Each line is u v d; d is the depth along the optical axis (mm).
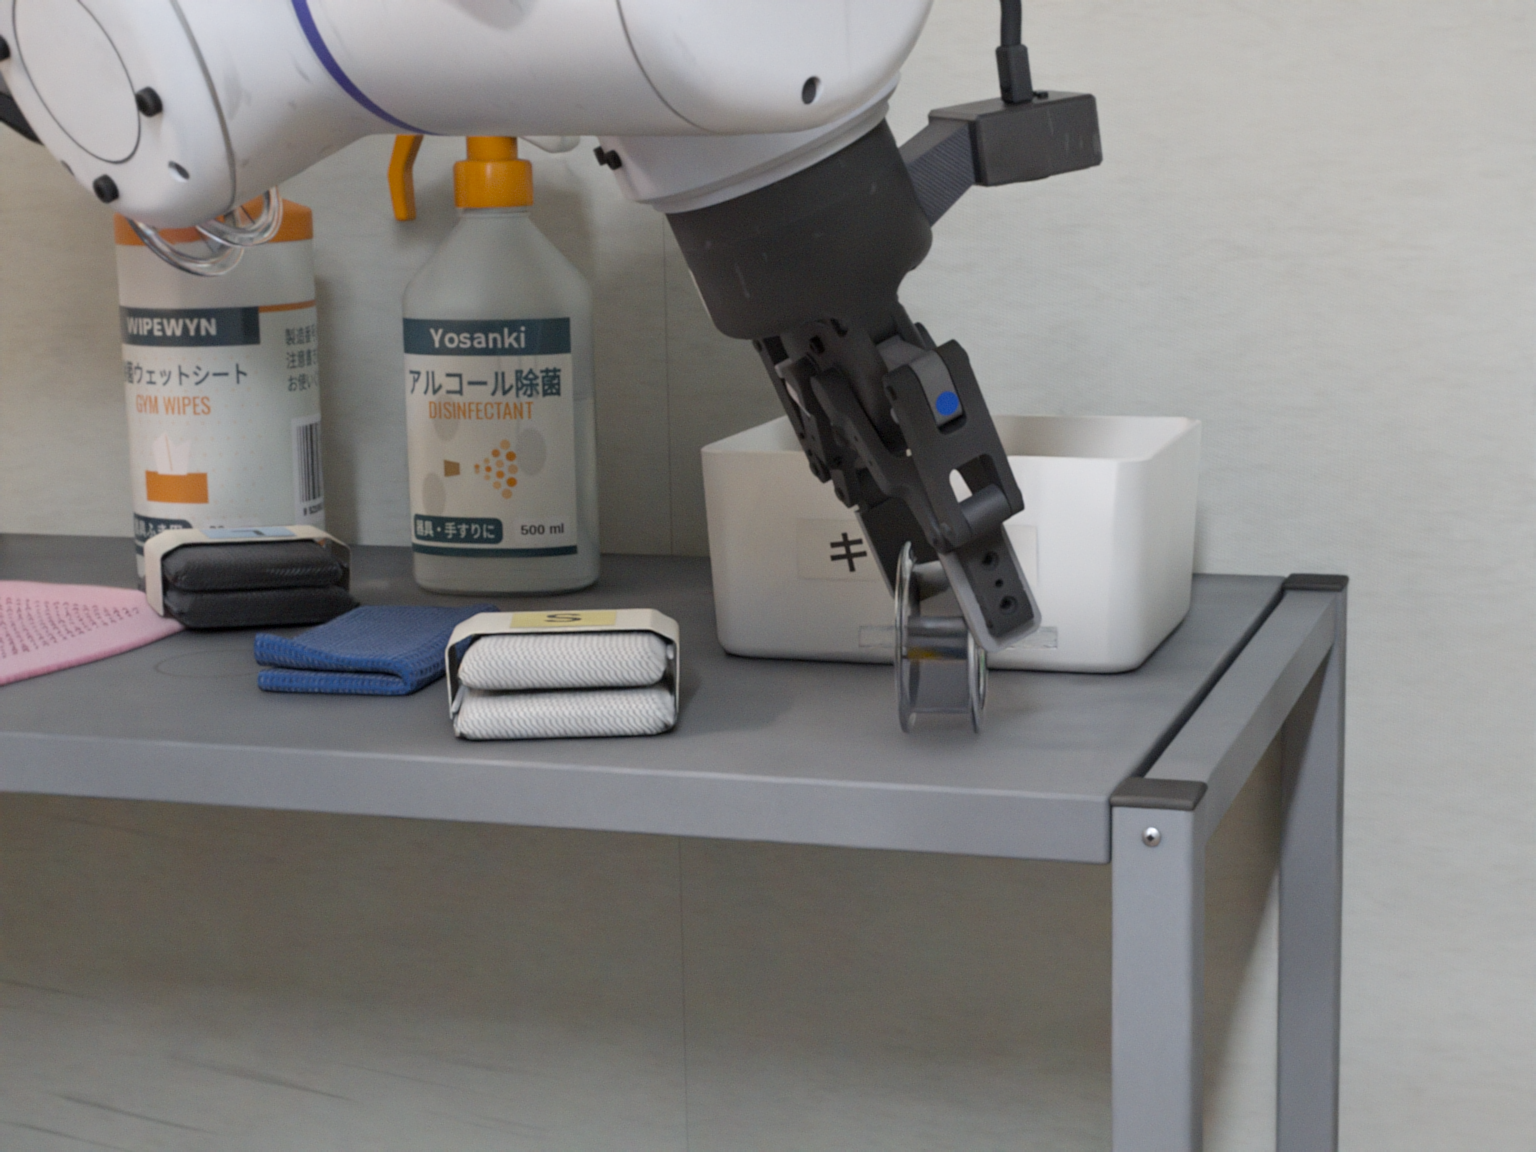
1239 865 1246
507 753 914
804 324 865
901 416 840
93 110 732
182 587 1113
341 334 1337
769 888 1318
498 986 1371
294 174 755
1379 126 1173
